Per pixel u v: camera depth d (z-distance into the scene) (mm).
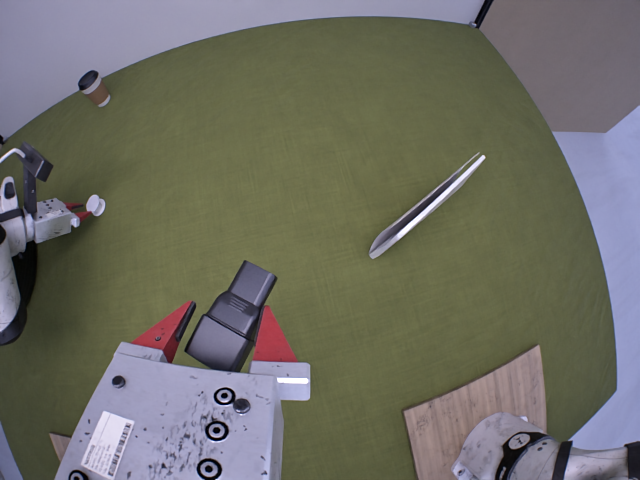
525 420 382
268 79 589
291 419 404
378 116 571
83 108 564
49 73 462
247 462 65
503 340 452
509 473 247
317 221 500
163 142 533
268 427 78
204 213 494
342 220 502
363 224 502
